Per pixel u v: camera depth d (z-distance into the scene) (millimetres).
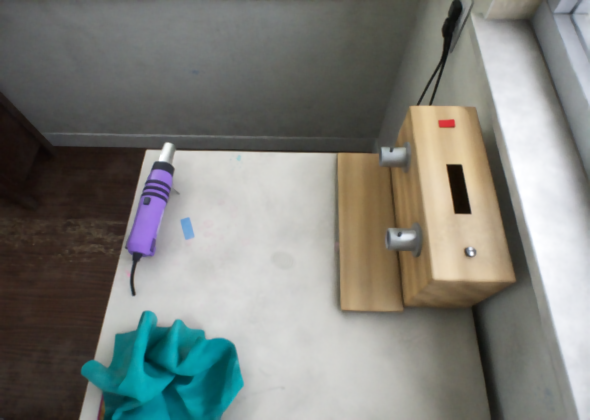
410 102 1139
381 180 748
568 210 506
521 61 629
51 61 1318
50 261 1502
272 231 722
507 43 648
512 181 535
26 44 1257
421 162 583
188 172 786
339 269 685
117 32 1202
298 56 1259
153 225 675
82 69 1345
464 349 620
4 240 1547
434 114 624
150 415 543
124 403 536
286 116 1527
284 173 779
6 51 1287
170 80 1376
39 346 1358
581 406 403
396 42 1197
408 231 564
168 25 1172
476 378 600
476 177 569
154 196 692
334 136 1631
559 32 597
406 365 611
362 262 674
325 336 634
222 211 743
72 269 1485
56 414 1259
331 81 1352
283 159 795
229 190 764
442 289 541
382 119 1523
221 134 1648
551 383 472
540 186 523
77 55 1290
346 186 744
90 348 1351
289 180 772
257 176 778
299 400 592
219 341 583
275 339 634
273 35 1190
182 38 1213
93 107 1523
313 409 586
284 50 1240
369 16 1120
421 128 612
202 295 670
